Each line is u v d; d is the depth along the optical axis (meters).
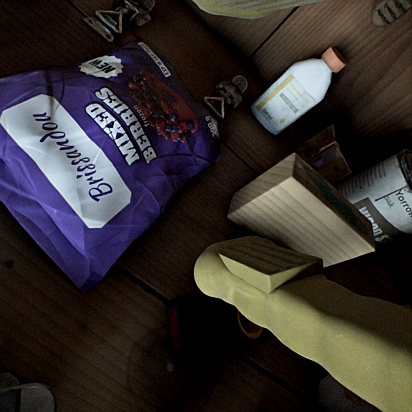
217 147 0.316
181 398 0.212
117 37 0.348
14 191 0.196
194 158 0.286
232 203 0.328
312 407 0.276
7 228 0.195
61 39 0.295
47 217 0.199
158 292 0.238
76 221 0.201
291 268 0.088
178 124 0.278
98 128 0.224
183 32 0.443
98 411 0.179
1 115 0.193
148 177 0.244
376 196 0.399
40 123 0.204
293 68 0.399
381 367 0.057
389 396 0.057
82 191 0.207
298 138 0.515
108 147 0.222
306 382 0.285
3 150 0.191
